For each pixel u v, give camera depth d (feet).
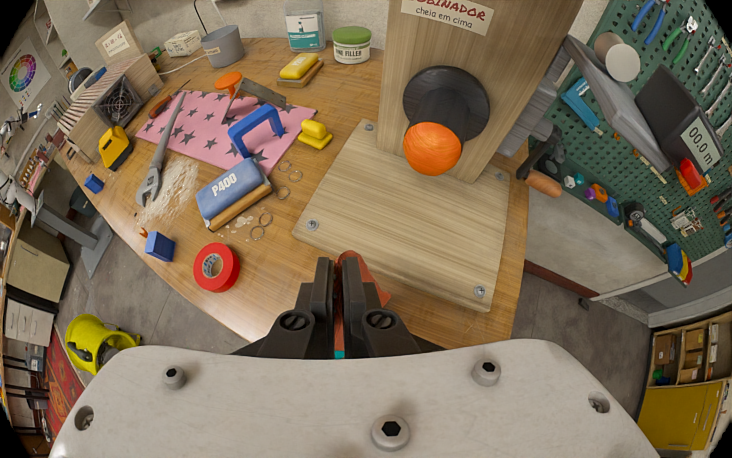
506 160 1.181
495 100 0.622
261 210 0.994
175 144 1.139
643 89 0.188
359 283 0.275
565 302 3.746
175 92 1.321
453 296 0.824
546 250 3.203
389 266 0.861
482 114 0.648
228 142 1.135
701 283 1.528
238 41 1.430
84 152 0.959
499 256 0.892
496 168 1.075
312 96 1.317
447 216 0.952
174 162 1.100
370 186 0.992
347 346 0.259
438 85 0.626
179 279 0.846
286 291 0.864
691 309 1.932
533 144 1.808
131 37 0.888
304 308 0.261
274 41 1.703
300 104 1.283
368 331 0.205
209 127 1.189
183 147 1.127
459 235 0.921
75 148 0.923
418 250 0.889
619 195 1.611
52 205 2.917
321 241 0.887
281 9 1.507
